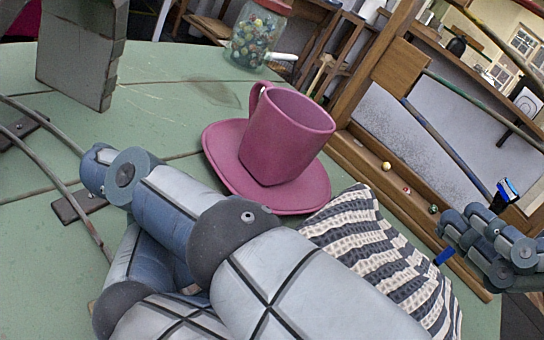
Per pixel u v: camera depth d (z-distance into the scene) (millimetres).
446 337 228
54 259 163
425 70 373
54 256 165
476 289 359
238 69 544
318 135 274
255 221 58
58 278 157
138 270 63
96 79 262
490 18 4114
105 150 84
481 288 355
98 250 185
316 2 1588
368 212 291
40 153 213
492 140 1627
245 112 429
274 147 281
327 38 1815
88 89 269
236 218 57
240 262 50
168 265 74
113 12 216
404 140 1984
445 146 384
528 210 2877
